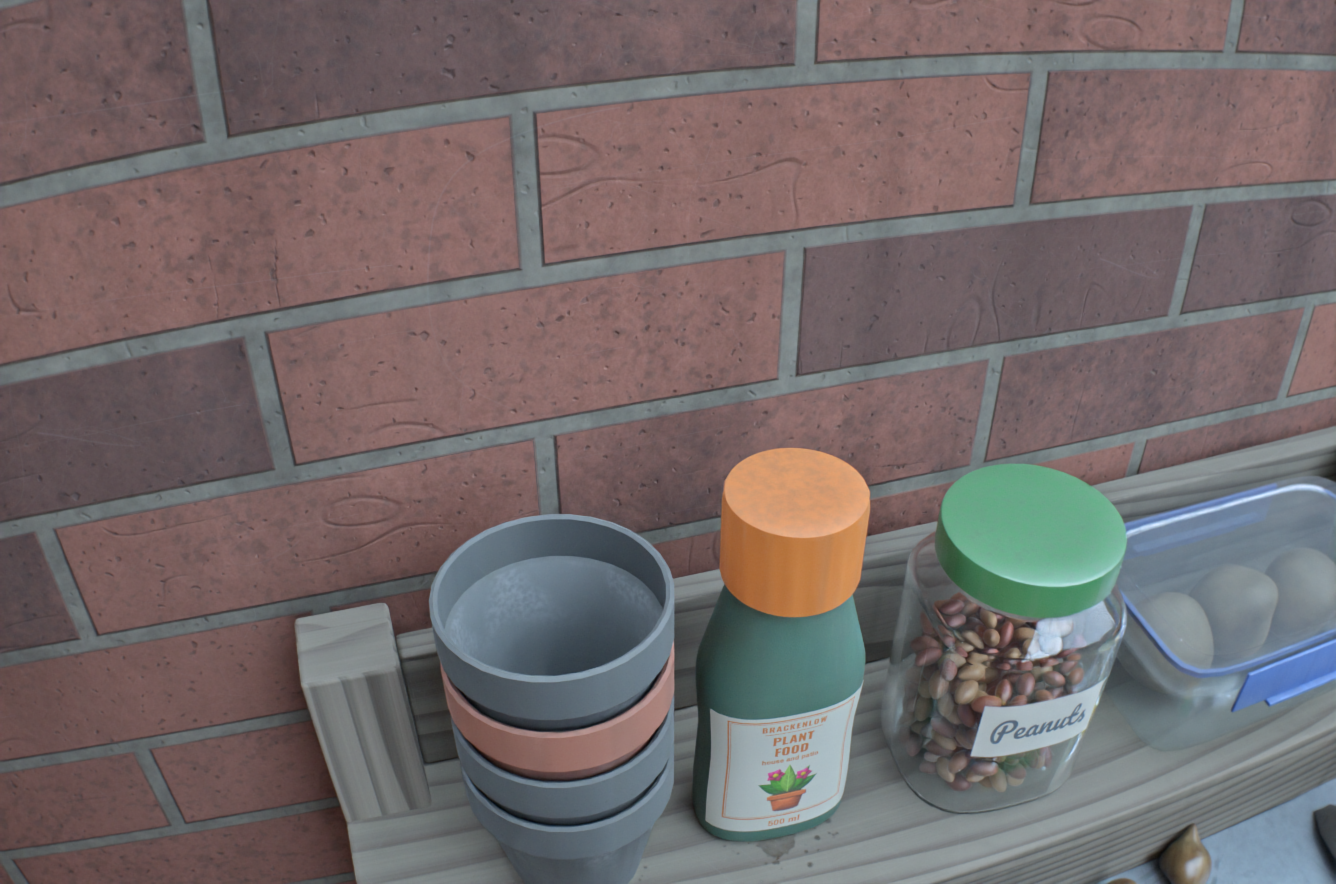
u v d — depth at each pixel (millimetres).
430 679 545
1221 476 639
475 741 437
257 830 620
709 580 571
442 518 530
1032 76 480
